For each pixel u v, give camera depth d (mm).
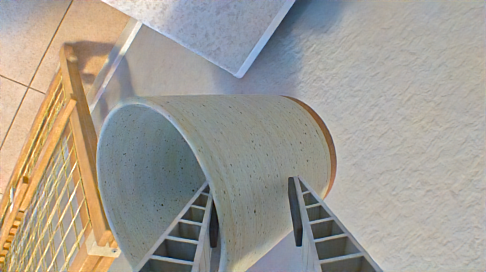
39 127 971
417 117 297
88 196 556
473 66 274
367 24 373
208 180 121
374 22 367
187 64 657
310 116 185
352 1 401
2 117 1016
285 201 150
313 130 179
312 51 422
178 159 201
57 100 905
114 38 1033
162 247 108
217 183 122
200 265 100
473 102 265
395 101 318
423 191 272
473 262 228
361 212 305
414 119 298
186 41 409
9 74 968
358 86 355
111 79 987
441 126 279
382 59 344
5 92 987
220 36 421
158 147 190
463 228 241
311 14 447
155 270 102
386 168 302
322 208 125
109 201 180
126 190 185
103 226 492
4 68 955
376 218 293
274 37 488
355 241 106
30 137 998
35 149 945
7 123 1031
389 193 293
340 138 349
